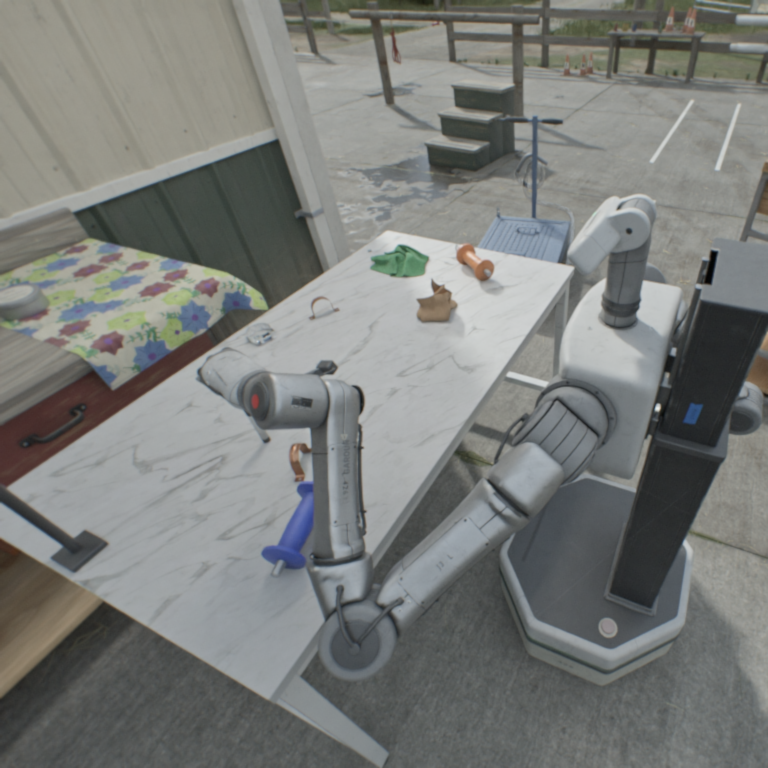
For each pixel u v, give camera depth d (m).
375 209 3.822
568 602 1.226
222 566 0.787
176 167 1.692
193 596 0.750
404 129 5.615
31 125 1.332
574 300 2.782
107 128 1.494
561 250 2.885
